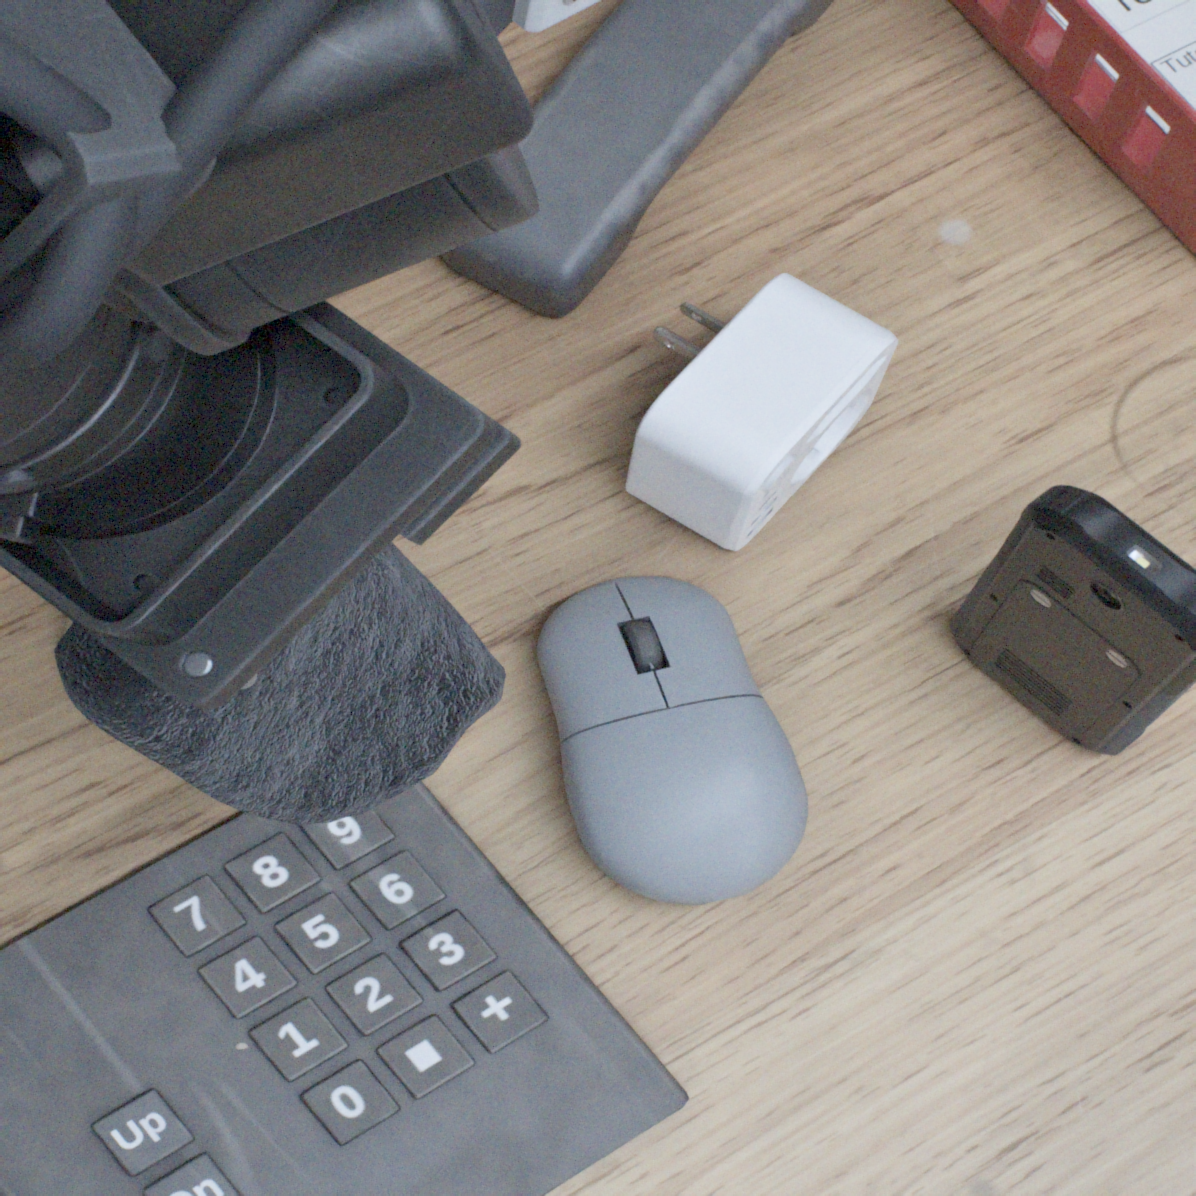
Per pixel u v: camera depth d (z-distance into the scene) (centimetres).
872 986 74.2
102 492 39.8
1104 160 83.6
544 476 79.2
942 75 84.9
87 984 71.4
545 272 78.6
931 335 81.6
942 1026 73.9
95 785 75.1
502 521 78.6
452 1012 72.0
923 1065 73.5
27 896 73.9
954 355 81.4
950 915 75.1
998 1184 72.5
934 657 77.8
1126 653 68.6
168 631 41.6
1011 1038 73.9
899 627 78.1
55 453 37.5
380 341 42.3
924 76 84.8
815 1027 73.7
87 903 72.0
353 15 29.7
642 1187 71.9
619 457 79.6
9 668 76.2
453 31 29.8
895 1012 74.0
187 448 40.3
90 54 28.9
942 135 84.1
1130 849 76.0
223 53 28.4
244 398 41.3
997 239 82.9
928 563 78.9
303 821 56.1
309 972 72.0
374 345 42.3
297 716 54.1
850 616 78.1
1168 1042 74.1
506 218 34.2
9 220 29.3
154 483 40.5
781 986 74.1
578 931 74.3
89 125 28.2
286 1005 71.6
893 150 83.8
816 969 74.3
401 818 73.5
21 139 30.3
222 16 30.0
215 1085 70.9
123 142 28.4
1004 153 84.0
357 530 41.9
